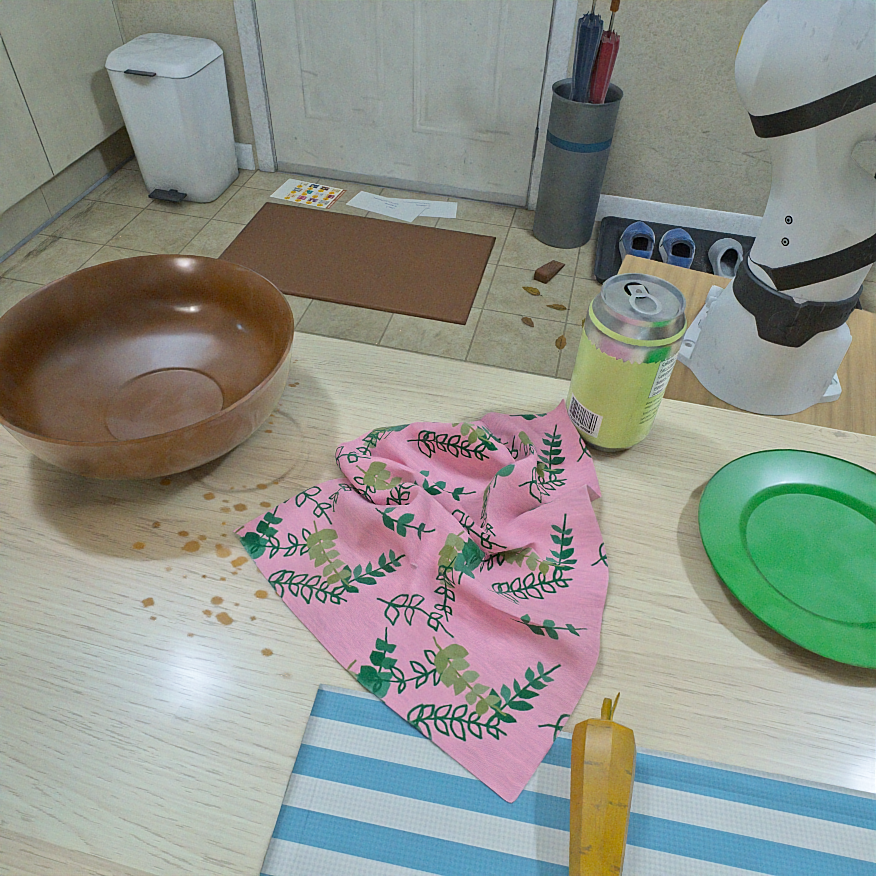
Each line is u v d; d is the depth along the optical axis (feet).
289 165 7.818
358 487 1.558
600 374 1.535
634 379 1.508
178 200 7.138
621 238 6.914
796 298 2.239
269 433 1.717
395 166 7.542
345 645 1.329
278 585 1.414
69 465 1.416
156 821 1.113
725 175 6.798
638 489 1.631
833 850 1.111
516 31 6.346
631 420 1.600
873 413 2.547
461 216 7.355
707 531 1.496
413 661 1.310
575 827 1.066
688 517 1.578
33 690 1.254
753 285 2.317
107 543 1.477
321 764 1.176
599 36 5.481
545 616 1.348
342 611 1.373
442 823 1.119
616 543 1.521
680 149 6.727
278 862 1.074
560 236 6.871
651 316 1.450
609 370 1.513
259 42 6.958
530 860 1.087
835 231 2.059
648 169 6.931
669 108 6.495
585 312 6.232
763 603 1.382
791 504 1.593
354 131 7.374
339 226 7.089
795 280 2.201
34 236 6.805
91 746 1.190
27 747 1.185
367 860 1.080
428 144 7.283
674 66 6.244
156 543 1.481
